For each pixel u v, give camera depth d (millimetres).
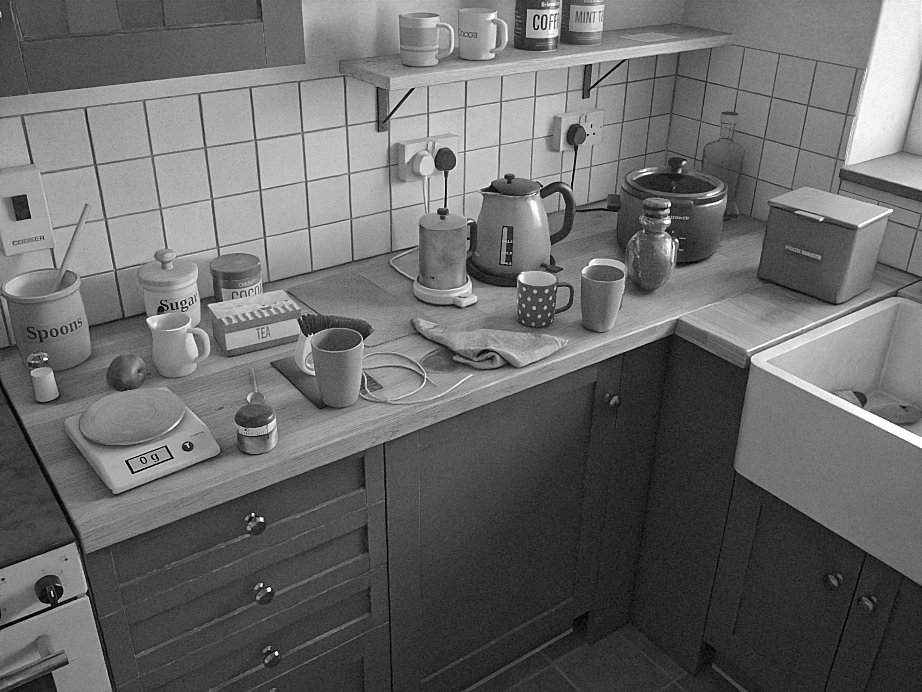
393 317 1777
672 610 2132
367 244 2034
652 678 2134
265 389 1533
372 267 2007
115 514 1233
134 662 1389
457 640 1888
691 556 2024
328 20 1771
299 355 1532
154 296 1665
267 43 1406
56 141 1556
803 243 1870
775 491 1704
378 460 1526
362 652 1706
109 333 1706
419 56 1740
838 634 1735
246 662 1544
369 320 1763
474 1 1952
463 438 1644
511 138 2158
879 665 1684
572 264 2040
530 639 2042
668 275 1870
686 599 2079
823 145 2108
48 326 1525
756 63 2197
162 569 1353
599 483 1953
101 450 1305
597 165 2376
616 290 1691
